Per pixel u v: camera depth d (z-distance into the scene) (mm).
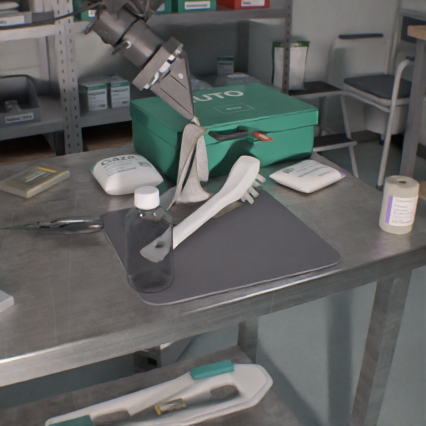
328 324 1998
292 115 1130
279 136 1136
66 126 2319
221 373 1467
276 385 1735
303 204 1007
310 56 3171
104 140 2530
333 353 1862
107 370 1791
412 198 885
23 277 803
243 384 1439
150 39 848
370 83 3046
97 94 2394
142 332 717
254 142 1082
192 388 1427
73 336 691
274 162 1156
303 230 916
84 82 2559
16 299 756
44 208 992
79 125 2340
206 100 1189
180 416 1343
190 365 1519
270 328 1982
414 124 2464
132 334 712
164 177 1107
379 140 3636
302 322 2010
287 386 1731
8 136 2237
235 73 2982
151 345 732
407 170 2563
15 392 1692
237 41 2952
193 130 898
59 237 903
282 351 1875
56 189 1060
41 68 2582
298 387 1726
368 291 2172
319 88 2972
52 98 2594
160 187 1067
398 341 1908
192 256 847
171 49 842
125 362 1826
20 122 2266
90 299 759
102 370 1791
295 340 1924
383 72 3432
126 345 715
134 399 1391
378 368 1039
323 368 1800
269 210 977
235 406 1375
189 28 2815
